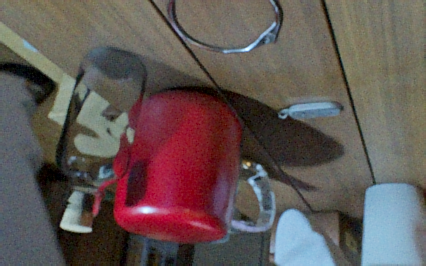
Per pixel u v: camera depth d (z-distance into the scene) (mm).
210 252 2118
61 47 245
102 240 3333
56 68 835
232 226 344
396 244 355
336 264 76
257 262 1998
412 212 369
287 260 86
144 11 209
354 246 530
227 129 257
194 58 242
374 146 320
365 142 316
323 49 222
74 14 217
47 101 1918
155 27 220
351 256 511
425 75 232
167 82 268
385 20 197
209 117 251
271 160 368
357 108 272
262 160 370
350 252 509
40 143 2408
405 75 234
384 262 353
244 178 387
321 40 215
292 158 359
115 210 248
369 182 392
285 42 220
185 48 234
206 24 214
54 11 216
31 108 55
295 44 221
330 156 347
